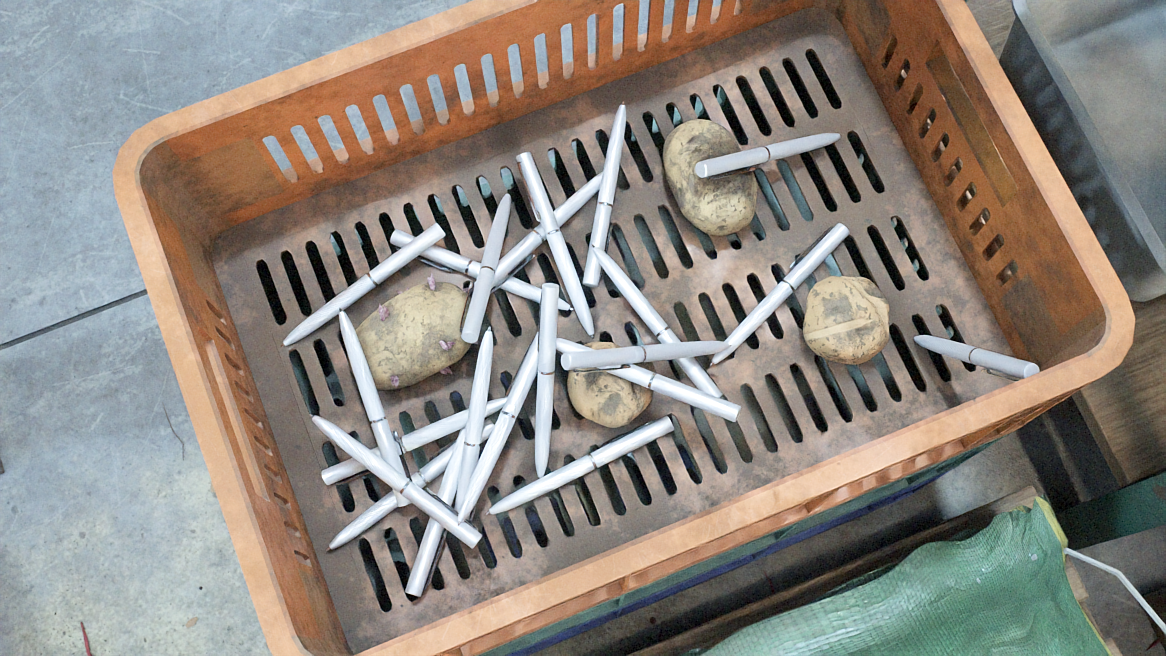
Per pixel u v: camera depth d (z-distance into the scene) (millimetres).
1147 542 1208
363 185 957
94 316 1285
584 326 920
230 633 1201
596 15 900
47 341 1279
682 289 931
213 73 1353
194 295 825
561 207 936
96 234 1308
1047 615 929
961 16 815
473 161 960
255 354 924
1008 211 835
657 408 908
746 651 963
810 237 940
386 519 891
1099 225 1046
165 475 1241
